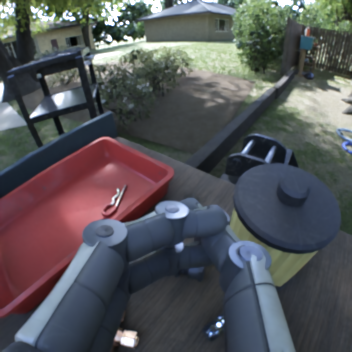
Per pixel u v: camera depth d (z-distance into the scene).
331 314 0.160
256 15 3.804
